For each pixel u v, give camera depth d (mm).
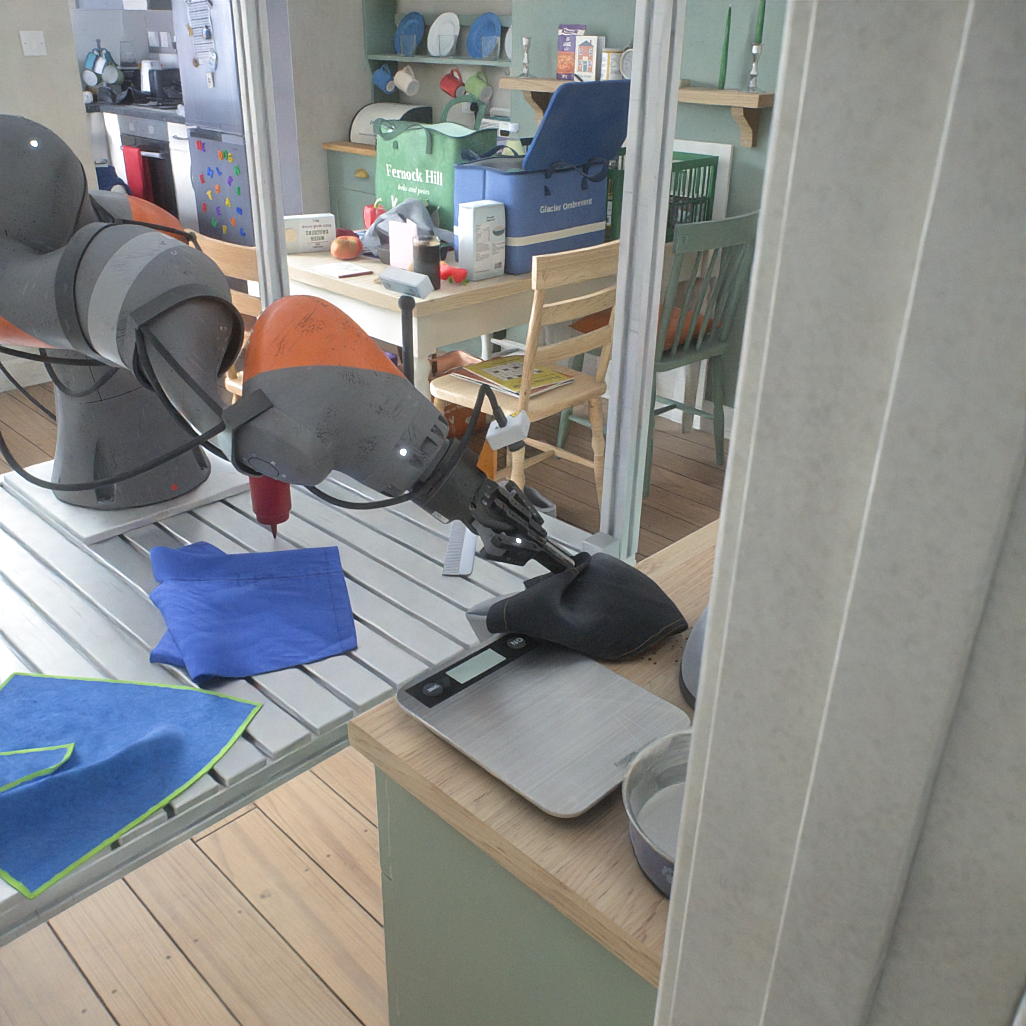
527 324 4204
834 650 319
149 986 1558
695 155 3265
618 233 2967
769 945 384
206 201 5209
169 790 950
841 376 287
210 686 1101
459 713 826
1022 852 293
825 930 344
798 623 326
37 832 899
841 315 282
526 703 839
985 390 247
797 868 344
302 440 851
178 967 1590
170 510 1467
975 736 292
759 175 3222
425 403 913
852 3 253
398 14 4627
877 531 281
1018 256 232
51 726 1034
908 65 248
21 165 943
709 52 3214
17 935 865
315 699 1082
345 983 1567
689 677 861
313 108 4575
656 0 1056
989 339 243
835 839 328
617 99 2617
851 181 267
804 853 340
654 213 1157
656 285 1208
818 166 273
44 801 914
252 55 1603
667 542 2900
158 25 6234
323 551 1355
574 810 726
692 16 3218
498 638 926
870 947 331
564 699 844
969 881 309
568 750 785
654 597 947
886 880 318
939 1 238
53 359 1011
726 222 2838
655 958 640
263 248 1763
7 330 954
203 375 895
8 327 949
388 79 4554
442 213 3064
